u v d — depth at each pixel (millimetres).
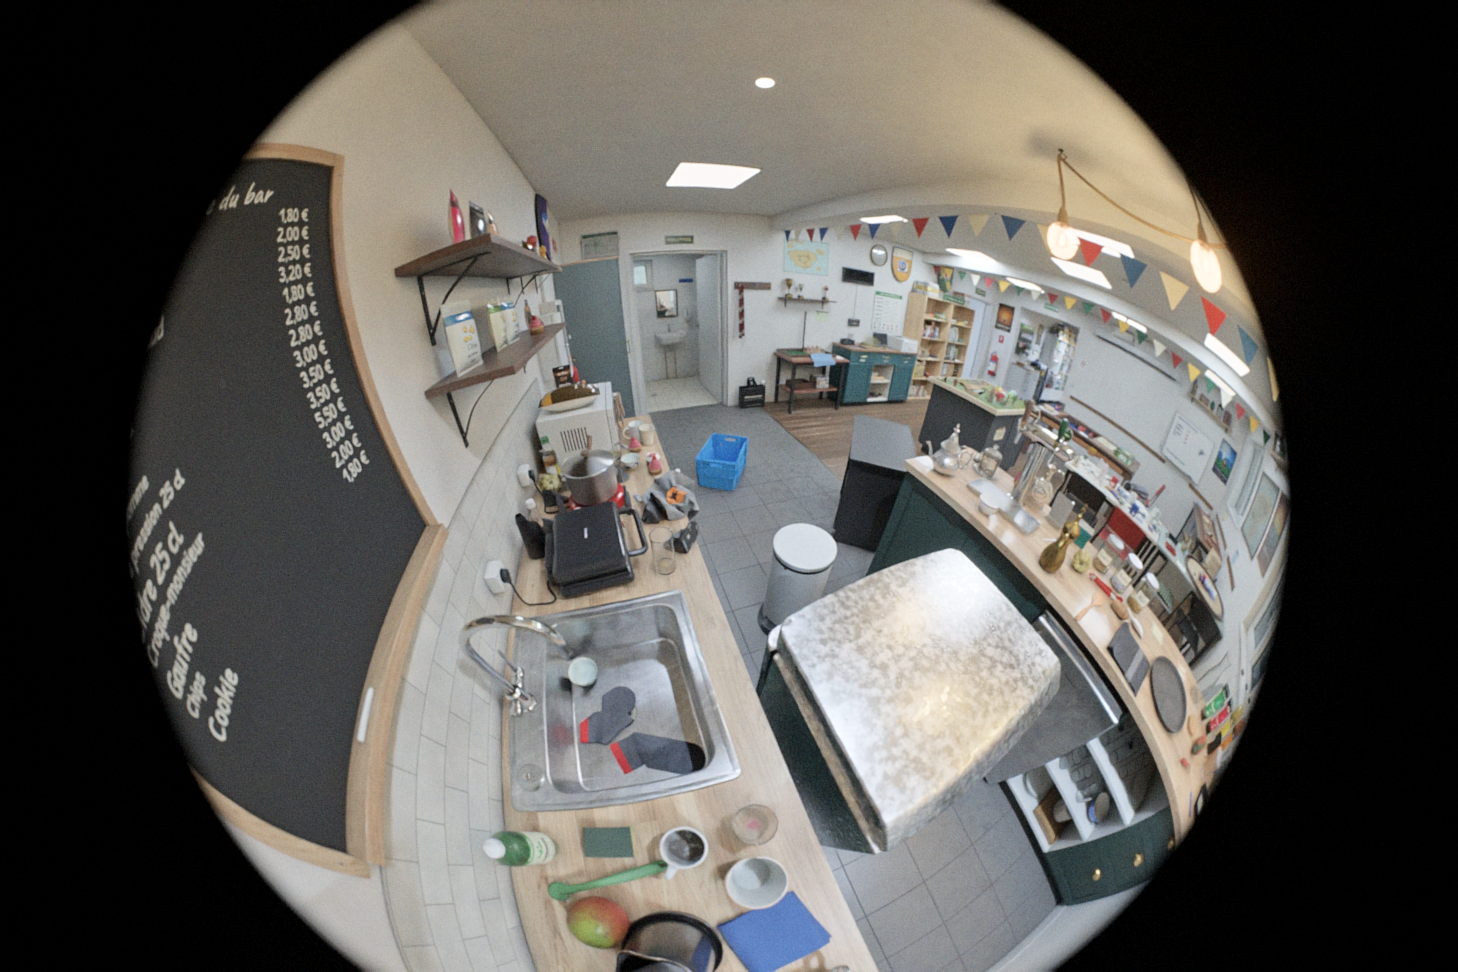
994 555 1030
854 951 182
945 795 402
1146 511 1289
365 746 190
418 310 508
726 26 249
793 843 411
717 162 1465
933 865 654
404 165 269
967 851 646
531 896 282
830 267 3625
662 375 5692
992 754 439
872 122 716
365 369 336
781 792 501
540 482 1283
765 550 2311
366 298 322
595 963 176
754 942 235
